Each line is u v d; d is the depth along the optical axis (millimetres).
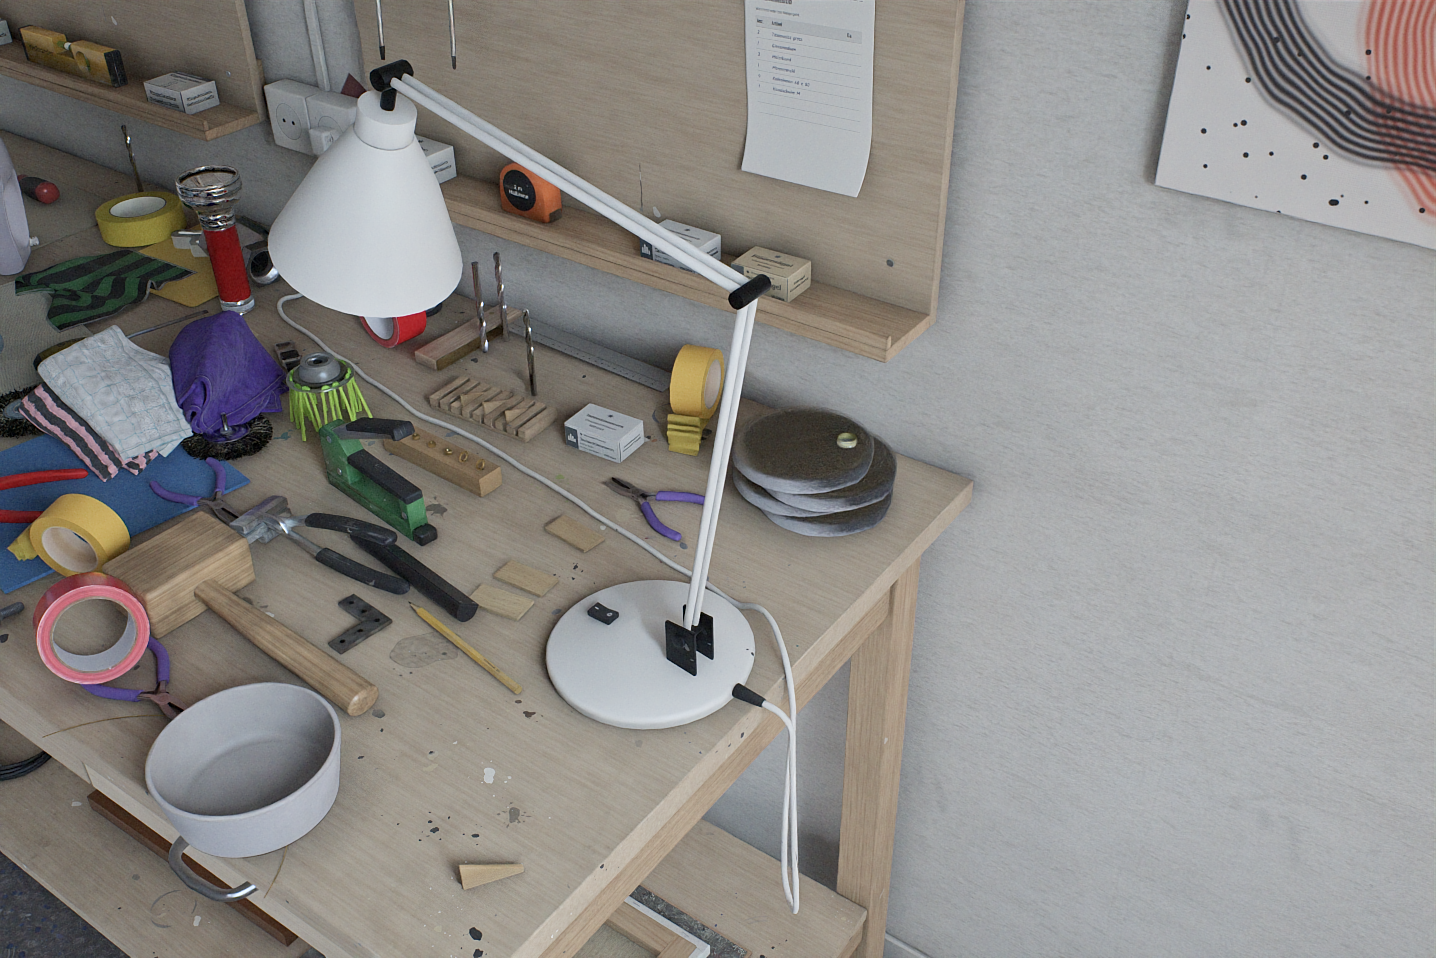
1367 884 1454
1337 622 1325
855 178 1353
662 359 1707
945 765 1759
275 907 1211
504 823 1101
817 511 1377
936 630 1652
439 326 1792
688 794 1155
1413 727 1331
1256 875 1539
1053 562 1496
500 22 1552
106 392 1497
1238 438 1293
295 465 1527
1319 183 1117
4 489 1483
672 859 1919
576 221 1592
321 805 1093
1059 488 1443
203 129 1842
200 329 1602
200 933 1824
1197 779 1523
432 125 1703
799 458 1390
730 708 1207
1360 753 1381
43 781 2049
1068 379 1372
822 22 1305
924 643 1675
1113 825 1634
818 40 1316
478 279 1671
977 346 1418
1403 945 1465
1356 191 1103
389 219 1133
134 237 1986
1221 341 1256
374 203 1124
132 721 1200
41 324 1797
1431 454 1191
